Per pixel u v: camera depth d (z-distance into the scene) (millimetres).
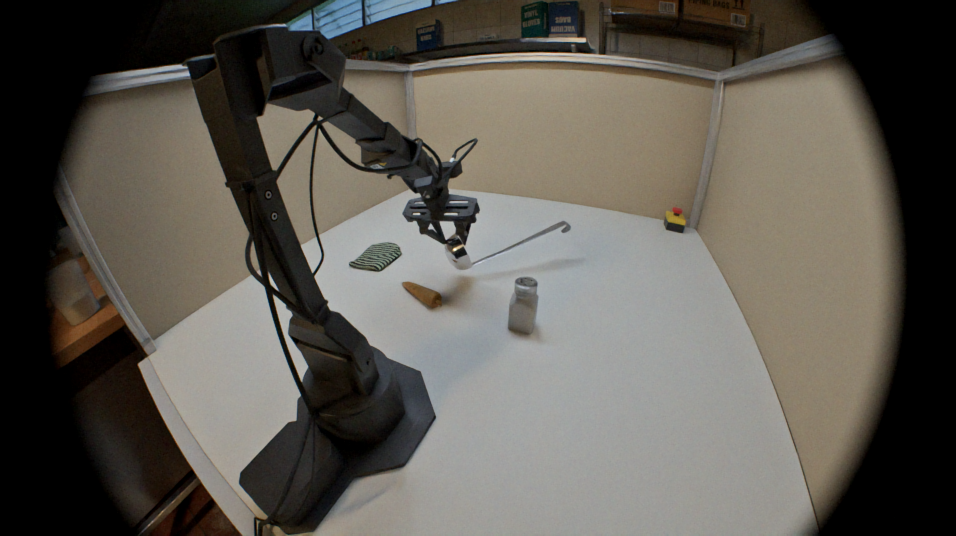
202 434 309
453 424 375
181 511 634
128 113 331
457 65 1051
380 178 1185
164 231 472
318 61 173
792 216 377
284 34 138
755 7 965
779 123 407
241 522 222
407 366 455
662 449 311
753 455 267
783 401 316
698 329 504
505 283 673
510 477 306
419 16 1916
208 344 479
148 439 578
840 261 249
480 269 728
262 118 643
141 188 401
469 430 367
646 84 820
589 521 249
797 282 348
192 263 554
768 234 461
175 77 381
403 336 529
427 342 516
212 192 571
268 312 582
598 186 1084
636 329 522
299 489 234
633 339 499
